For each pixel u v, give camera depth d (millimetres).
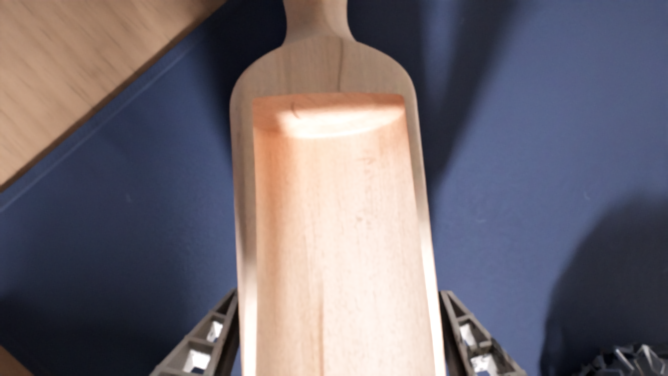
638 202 150
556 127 146
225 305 112
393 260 121
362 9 138
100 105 132
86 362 130
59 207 128
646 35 150
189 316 133
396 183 121
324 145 134
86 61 131
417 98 141
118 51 132
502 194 144
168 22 134
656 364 133
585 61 147
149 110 131
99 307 130
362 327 125
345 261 129
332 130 131
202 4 135
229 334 102
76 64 131
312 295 126
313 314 125
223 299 113
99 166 129
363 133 131
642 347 130
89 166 129
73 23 131
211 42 133
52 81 130
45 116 130
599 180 148
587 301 148
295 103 105
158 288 132
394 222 121
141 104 131
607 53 148
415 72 140
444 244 142
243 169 94
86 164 129
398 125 119
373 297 125
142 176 131
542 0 145
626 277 150
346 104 109
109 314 130
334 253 129
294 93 98
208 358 100
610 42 148
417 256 111
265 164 122
